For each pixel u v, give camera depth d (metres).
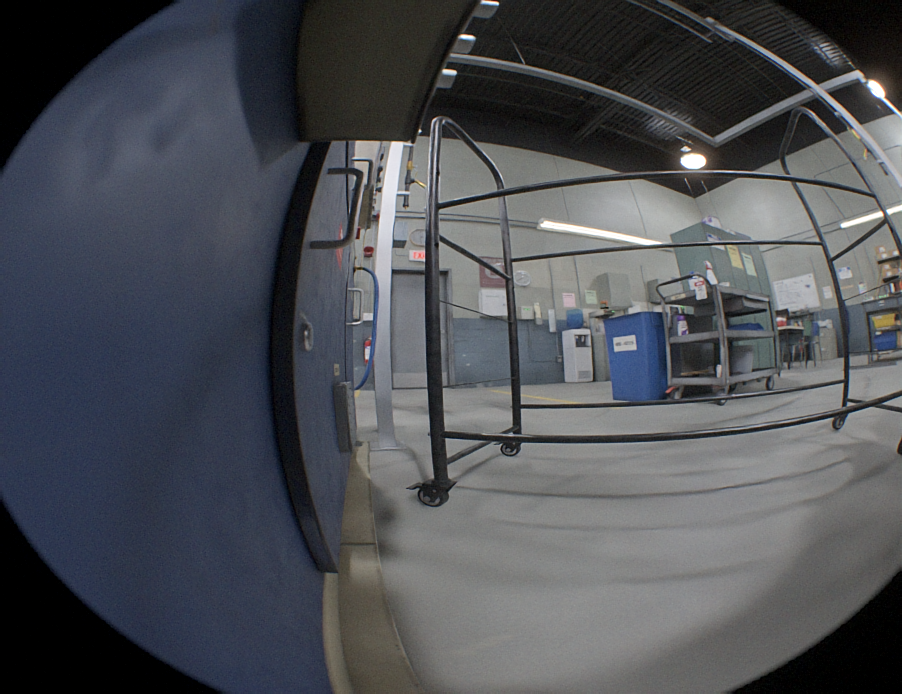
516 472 0.881
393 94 0.169
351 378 1.003
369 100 0.173
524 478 0.822
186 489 0.078
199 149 0.075
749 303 1.752
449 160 5.378
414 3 0.062
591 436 0.535
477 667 0.113
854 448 0.388
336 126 0.201
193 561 0.052
